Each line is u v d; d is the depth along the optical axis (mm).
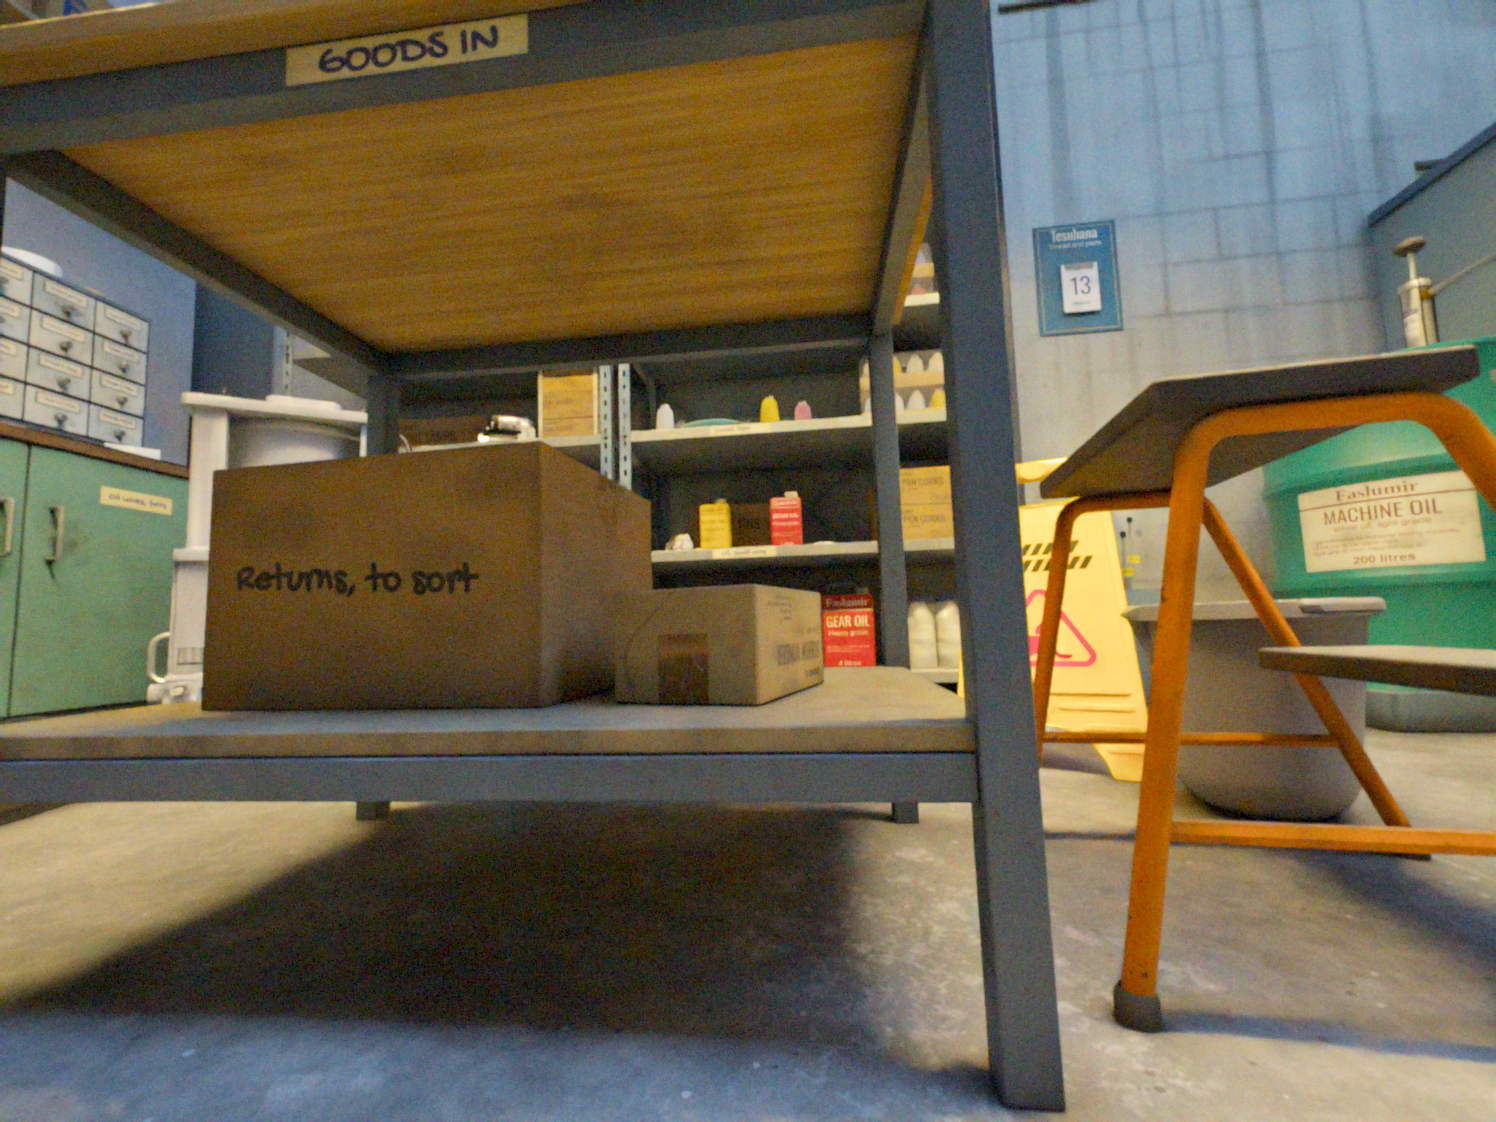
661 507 2548
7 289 1880
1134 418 521
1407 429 1600
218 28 492
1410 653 606
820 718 442
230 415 1517
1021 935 377
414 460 593
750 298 914
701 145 622
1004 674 391
